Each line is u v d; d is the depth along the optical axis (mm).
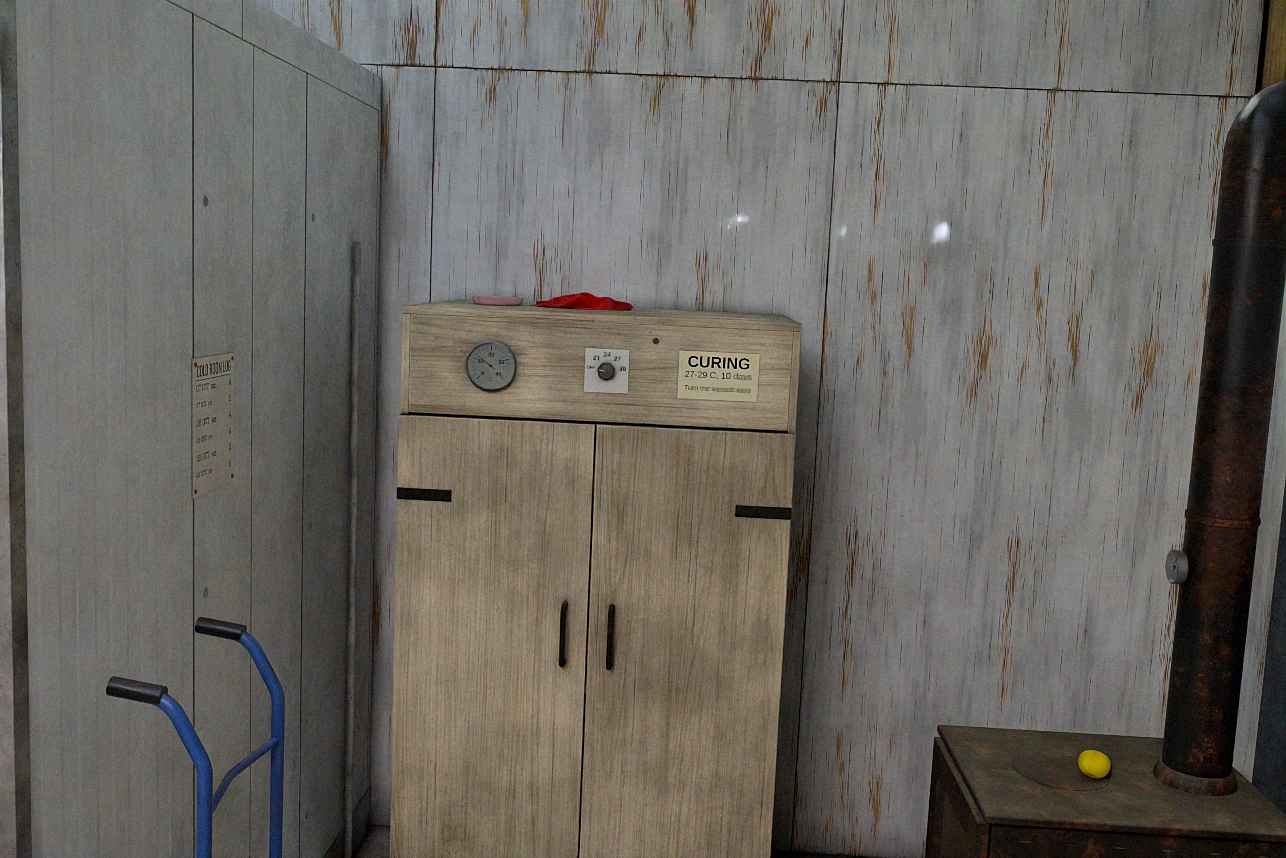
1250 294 2547
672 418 3040
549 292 3736
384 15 3660
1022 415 3711
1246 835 2493
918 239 3662
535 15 3638
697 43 3625
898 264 3674
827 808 3893
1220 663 2641
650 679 3102
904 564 3785
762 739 3107
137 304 2140
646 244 3704
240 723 2748
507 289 3742
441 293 3753
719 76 3633
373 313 3707
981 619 3794
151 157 2166
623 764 3133
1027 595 3778
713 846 3148
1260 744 3213
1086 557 3754
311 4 3666
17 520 1784
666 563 3064
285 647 3036
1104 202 3623
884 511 3768
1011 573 3772
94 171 1965
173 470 2324
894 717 3846
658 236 3699
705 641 3083
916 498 3758
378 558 3866
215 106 2437
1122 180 3612
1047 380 3695
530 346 3036
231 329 2579
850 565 3794
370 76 3545
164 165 2219
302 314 3039
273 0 3670
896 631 3812
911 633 3810
